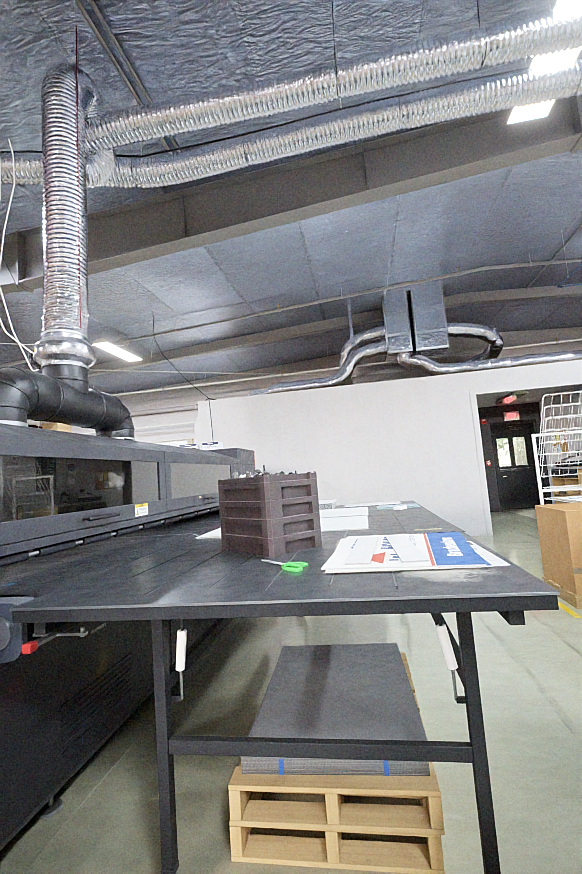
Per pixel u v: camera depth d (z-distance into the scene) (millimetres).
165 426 11310
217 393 11674
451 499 7218
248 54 3119
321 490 7594
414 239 6004
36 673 1548
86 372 2592
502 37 2533
